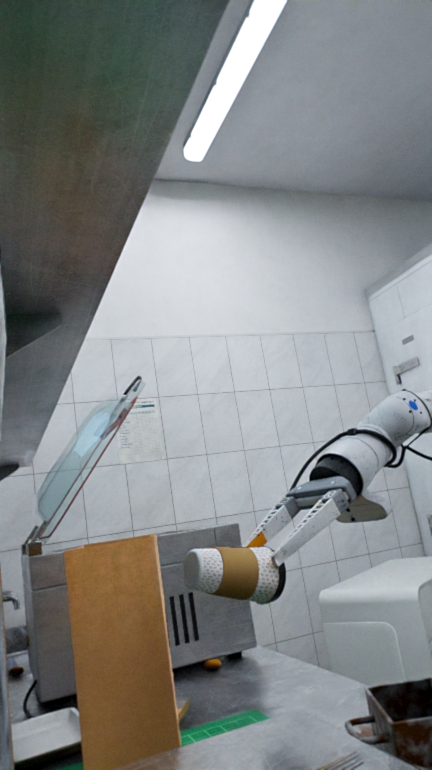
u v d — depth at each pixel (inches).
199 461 106.15
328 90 100.94
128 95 11.52
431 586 78.75
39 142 12.48
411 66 98.27
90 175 13.91
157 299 111.82
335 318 126.15
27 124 11.89
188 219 119.23
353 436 31.84
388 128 114.29
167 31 10.16
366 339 127.69
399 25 89.10
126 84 11.23
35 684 44.35
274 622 103.22
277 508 29.95
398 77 100.43
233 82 90.80
